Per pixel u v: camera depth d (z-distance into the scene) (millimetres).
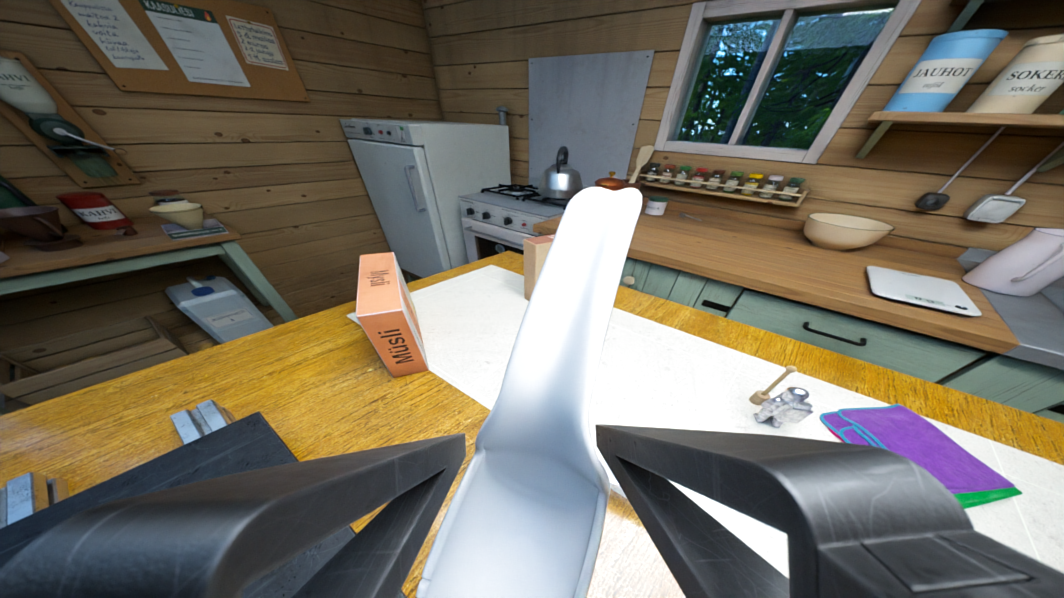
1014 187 794
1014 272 696
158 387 464
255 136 1268
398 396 468
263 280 1210
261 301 1545
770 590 52
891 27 767
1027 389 595
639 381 515
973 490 359
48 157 955
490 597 96
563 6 1132
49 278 849
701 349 596
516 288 779
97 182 1040
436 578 92
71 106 939
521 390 78
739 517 341
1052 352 534
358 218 1727
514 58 1345
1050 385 573
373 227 1814
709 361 566
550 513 105
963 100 772
